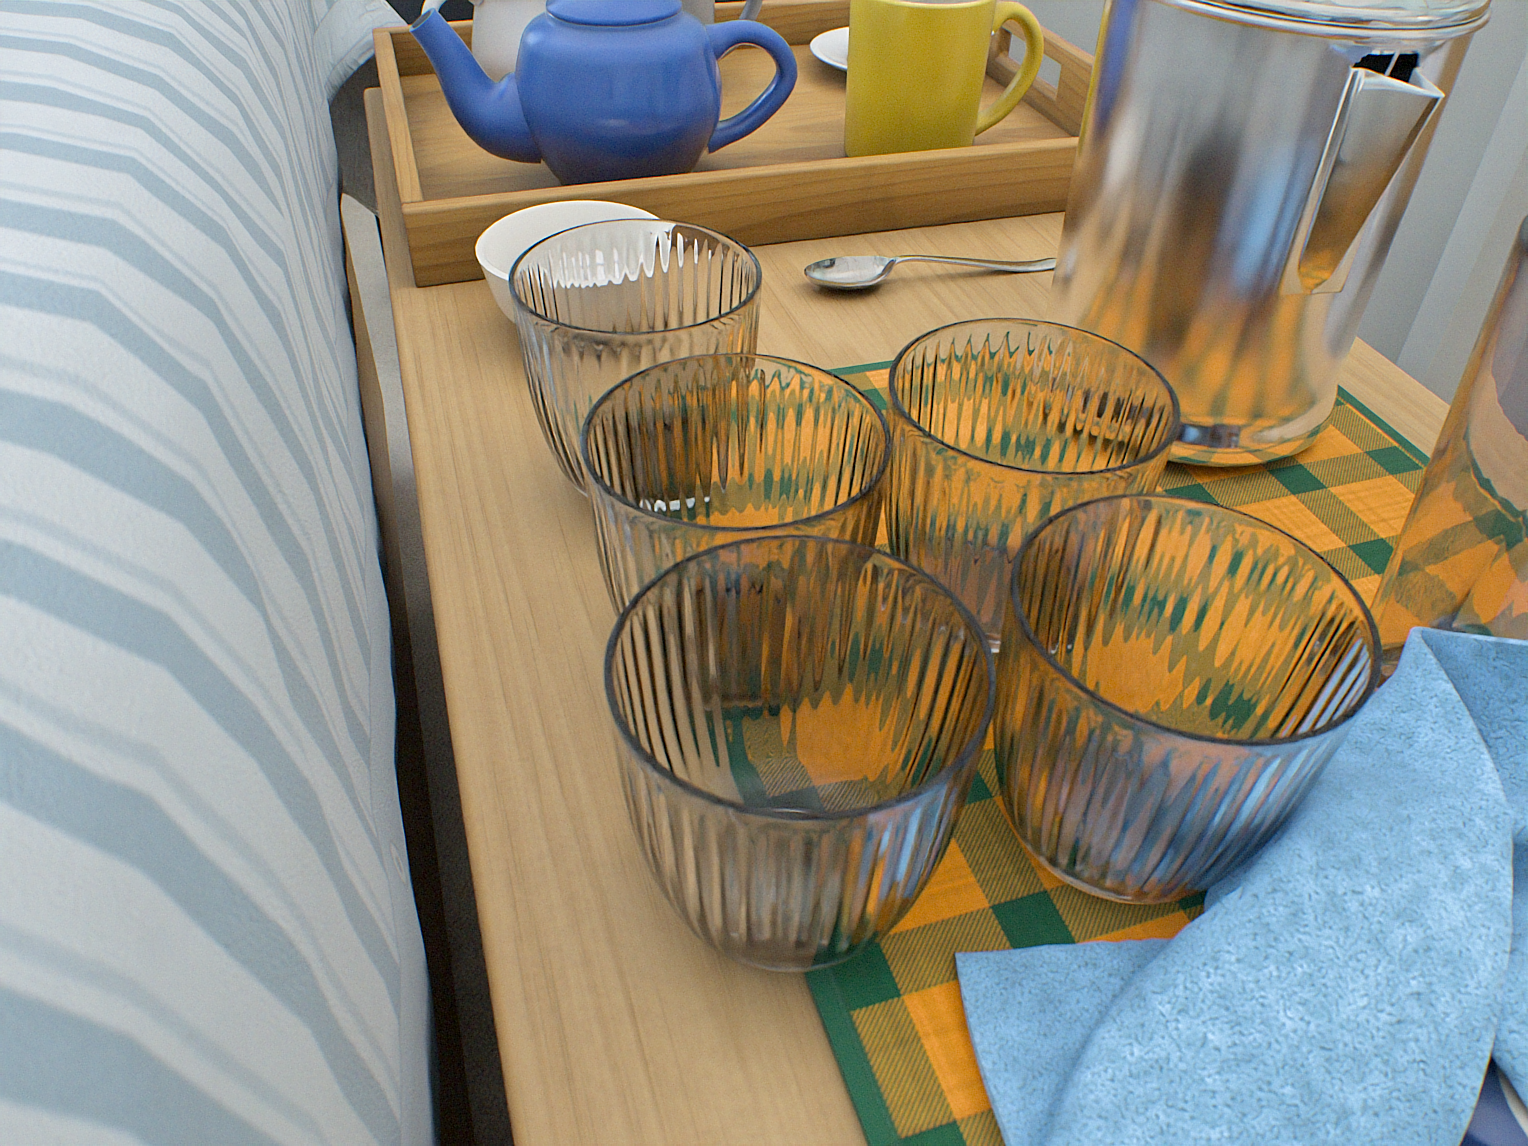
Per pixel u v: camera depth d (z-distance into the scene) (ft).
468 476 1.439
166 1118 0.472
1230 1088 0.777
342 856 0.846
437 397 1.575
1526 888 0.906
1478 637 0.967
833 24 2.725
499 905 0.978
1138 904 0.980
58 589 0.593
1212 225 1.246
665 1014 0.907
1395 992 0.789
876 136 2.078
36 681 0.542
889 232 2.011
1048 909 0.975
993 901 0.980
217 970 0.567
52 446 0.657
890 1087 0.854
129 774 0.556
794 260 1.918
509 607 1.260
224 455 0.834
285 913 0.665
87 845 0.508
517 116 1.918
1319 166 1.172
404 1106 0.874
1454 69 1.164
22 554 0.589
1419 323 2.823
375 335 4.586
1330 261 1.227
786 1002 0.917
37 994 0.438
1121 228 1.323
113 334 0.759
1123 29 1.233
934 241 1.988
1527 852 0.946
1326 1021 0.782
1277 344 1.324
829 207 1.946
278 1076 0.589
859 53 2.018
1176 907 0.978
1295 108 1.143
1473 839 0.865
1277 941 0.811
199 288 0.919
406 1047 0.916
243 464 0.871
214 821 0.614
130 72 1.125
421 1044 0.985
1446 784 0.917
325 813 0.802
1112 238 1.340
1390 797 0.903
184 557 0.697
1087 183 1.362
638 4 1.827
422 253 1.778
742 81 2.519
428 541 1.344
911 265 1.915
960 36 1.946
